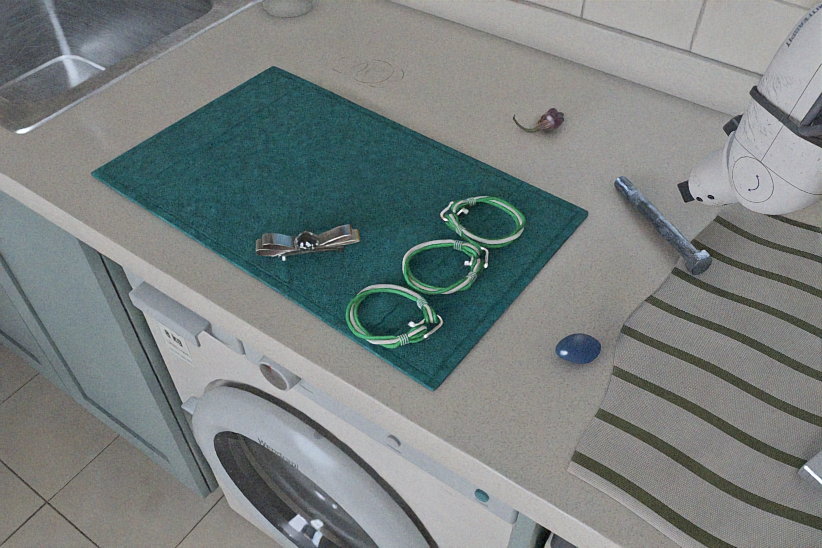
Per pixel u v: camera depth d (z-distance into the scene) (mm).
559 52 981
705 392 606
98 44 1365
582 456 562
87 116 878
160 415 1157
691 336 648
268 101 896
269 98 901
